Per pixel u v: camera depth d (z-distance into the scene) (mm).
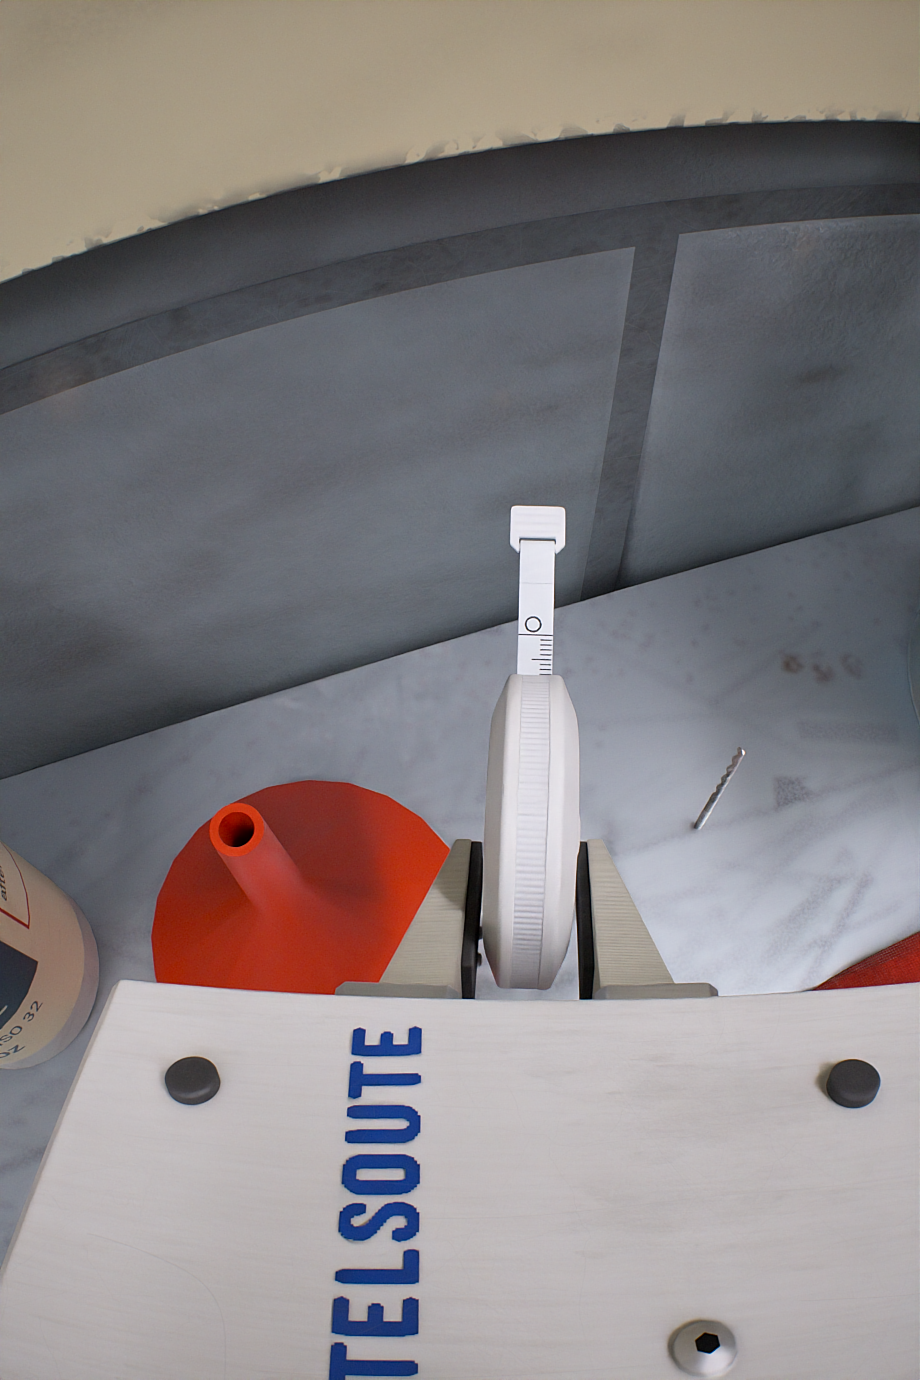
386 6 120
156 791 318
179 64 119
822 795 309
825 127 196
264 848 208
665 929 292
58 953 256
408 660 337
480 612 355
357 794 305
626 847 305
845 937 288
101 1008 286
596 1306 74
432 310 224
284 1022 108
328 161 145
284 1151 92
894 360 289
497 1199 86
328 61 127
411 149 148
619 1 128
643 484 314
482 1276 78
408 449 266
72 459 226
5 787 321
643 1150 90
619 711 325
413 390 246
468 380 249
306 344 221
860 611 340
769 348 268
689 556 363
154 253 182
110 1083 99
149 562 272
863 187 219
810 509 359
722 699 326
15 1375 66
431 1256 80
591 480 305
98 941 296
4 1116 270
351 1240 82
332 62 128
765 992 282
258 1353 71
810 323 262
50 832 313
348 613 329
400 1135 93
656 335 254
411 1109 96
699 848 303
